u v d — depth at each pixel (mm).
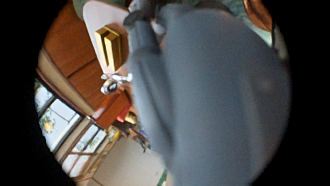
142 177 3352
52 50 613
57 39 598
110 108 468
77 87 986
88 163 2570
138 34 51
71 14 580
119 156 3543
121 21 233
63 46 667
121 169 3358
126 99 556
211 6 699
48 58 624
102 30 253
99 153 2794
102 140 2934
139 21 56
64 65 760
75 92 1071
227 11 676
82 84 1015
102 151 2946
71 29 644
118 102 505
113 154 3536
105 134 3028
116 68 341
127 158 3560
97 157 2750
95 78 1111
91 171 2789
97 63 1030
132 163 3511
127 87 482
